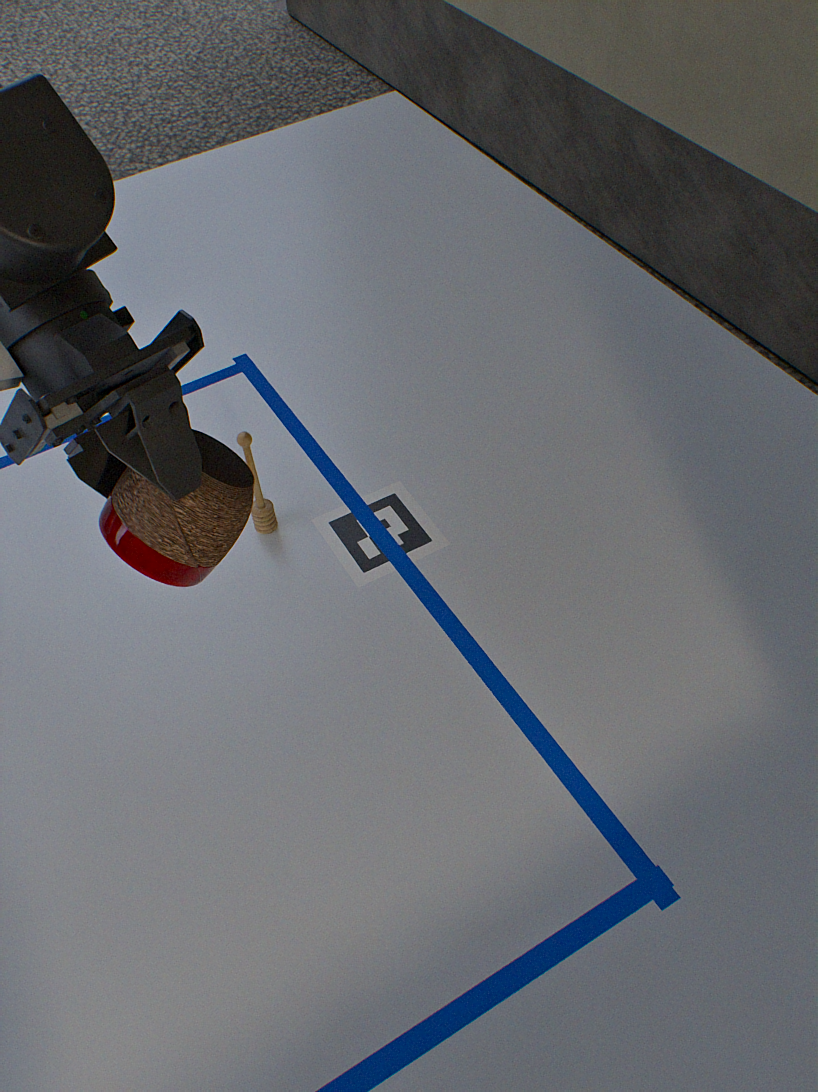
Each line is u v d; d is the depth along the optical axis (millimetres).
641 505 833
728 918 605
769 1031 563
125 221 1174
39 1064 571
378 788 674
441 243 1109
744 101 1950
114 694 735
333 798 671
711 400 915
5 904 634
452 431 905
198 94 3188
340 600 783
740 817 647
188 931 617
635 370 948
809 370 2114
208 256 1116
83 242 411
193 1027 579
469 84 2759
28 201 400
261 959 603
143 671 747
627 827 647
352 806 666
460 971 593
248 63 3323
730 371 941
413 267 1081
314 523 838
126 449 456
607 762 678
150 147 2969
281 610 779
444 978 590
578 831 647
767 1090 543
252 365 982
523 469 868
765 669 721
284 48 3388
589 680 722
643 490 844
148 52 3422
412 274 1072
